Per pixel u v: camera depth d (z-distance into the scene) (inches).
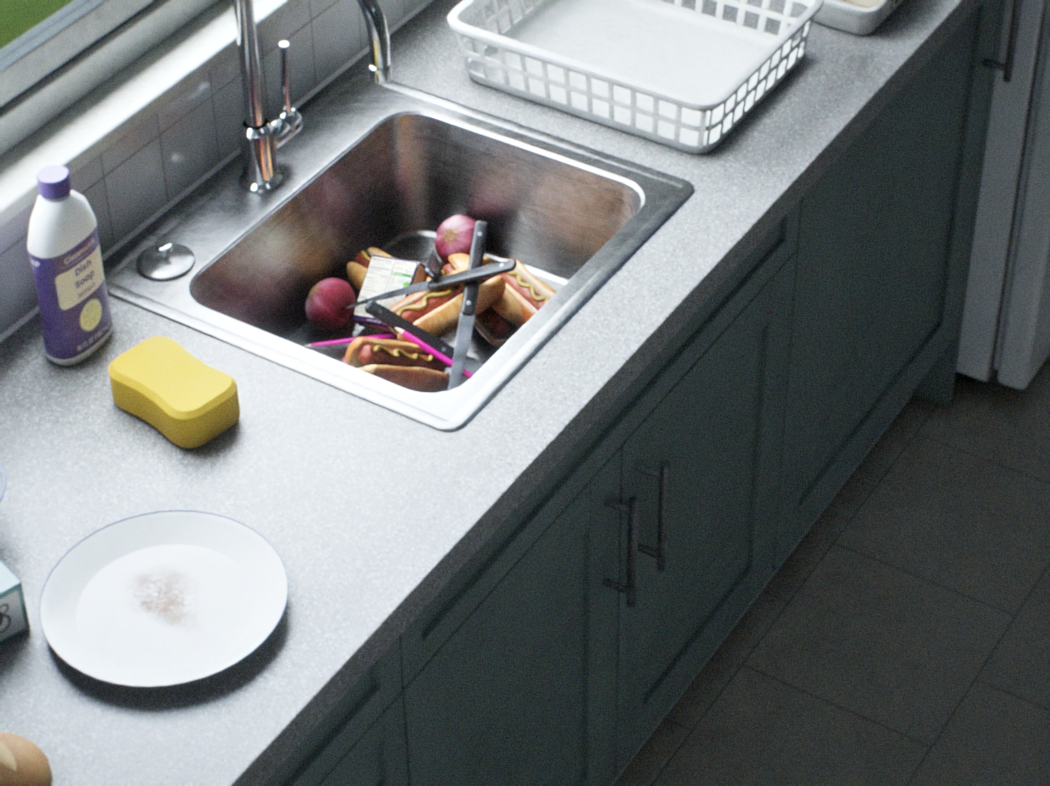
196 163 110.18
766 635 137.34
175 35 108.36
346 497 93.55
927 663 135.41
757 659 135.85
